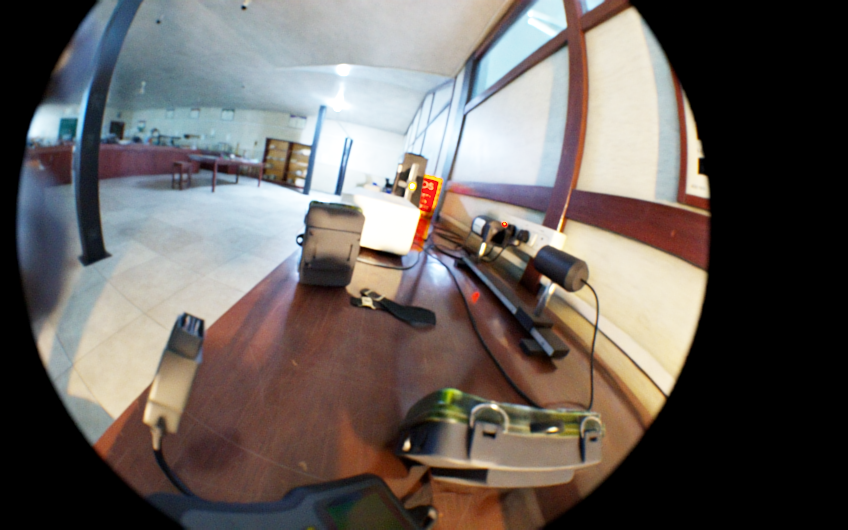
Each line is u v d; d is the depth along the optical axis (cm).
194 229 214.6
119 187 267.2
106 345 50.9
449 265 54.8
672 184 11.6
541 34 87.3
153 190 312.3
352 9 128.2
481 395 16.2
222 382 12.5
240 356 15.7
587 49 28.1
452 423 6.9
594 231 32.1
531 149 60.5
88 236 84.4
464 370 19.7
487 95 97.3
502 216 66.5
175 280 123.8
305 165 757.8
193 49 250.7
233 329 18.4
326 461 9.2
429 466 9.4
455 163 142.5
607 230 28.3
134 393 42.6
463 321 29.6
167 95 545.5
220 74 388.4
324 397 14.3
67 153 155.8
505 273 58.6
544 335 23.6
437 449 6.0
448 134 169.9
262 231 269.6
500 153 82.5
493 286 40.5
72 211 123.1
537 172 56.4
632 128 20.3
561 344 21.3
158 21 128.8
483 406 7.2
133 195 253.6
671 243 11.3
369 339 22.6
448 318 29.8
